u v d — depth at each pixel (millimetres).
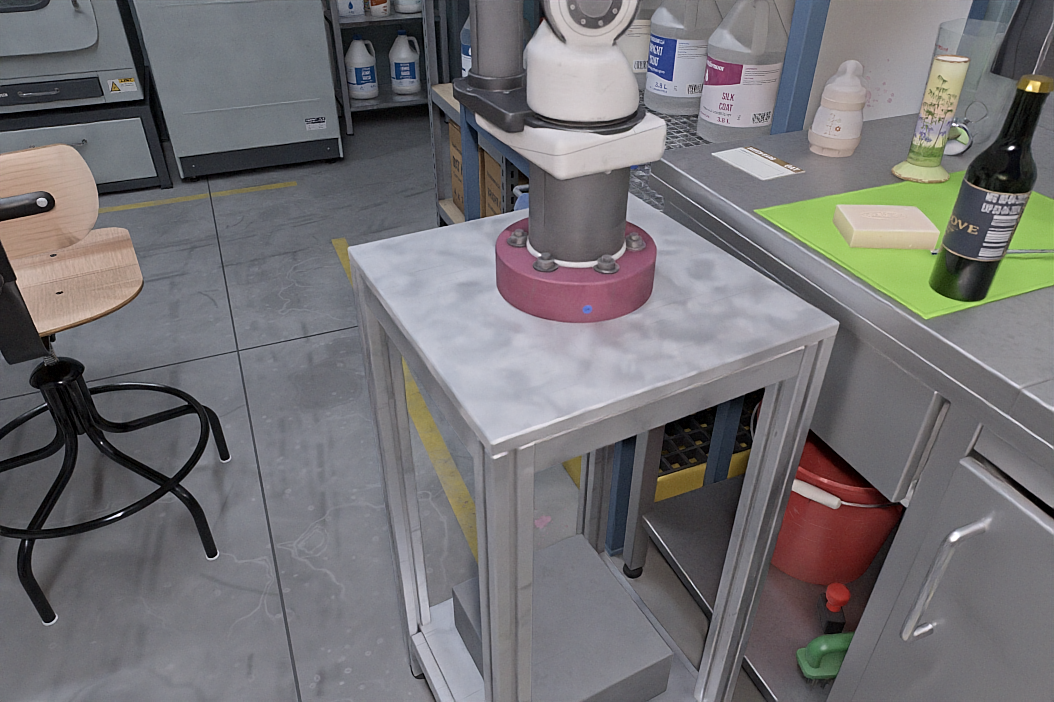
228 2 2885
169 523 1639
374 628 1426
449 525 1638
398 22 3525
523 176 2210
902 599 792
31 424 1909
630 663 1093
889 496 774
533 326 743
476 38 724
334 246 2732
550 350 709
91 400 1484
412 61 3746
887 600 835
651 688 1133
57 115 2871
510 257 766
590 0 617
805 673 1118
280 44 3034
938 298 716
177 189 3158
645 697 1140
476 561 1557
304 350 2186
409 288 804
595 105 658
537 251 765
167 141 3638
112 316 2333
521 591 727
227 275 2551
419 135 3731
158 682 1334
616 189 718
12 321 1142
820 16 1067
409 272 833
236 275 2551
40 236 1118
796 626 1221
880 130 1124
